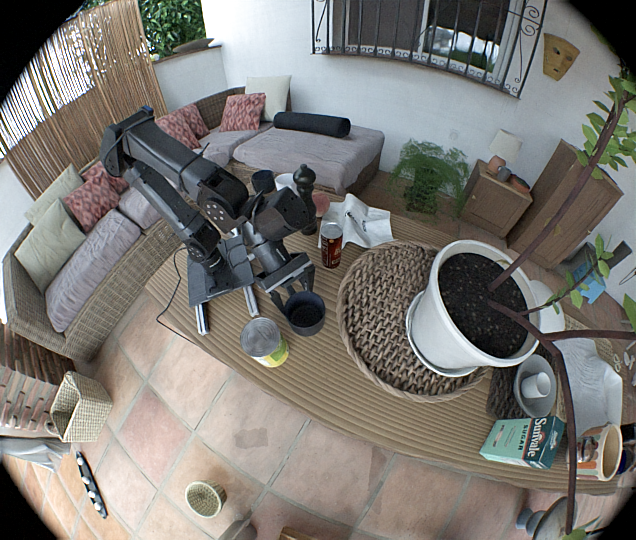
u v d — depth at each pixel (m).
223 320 0.485
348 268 0.533
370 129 1.457
